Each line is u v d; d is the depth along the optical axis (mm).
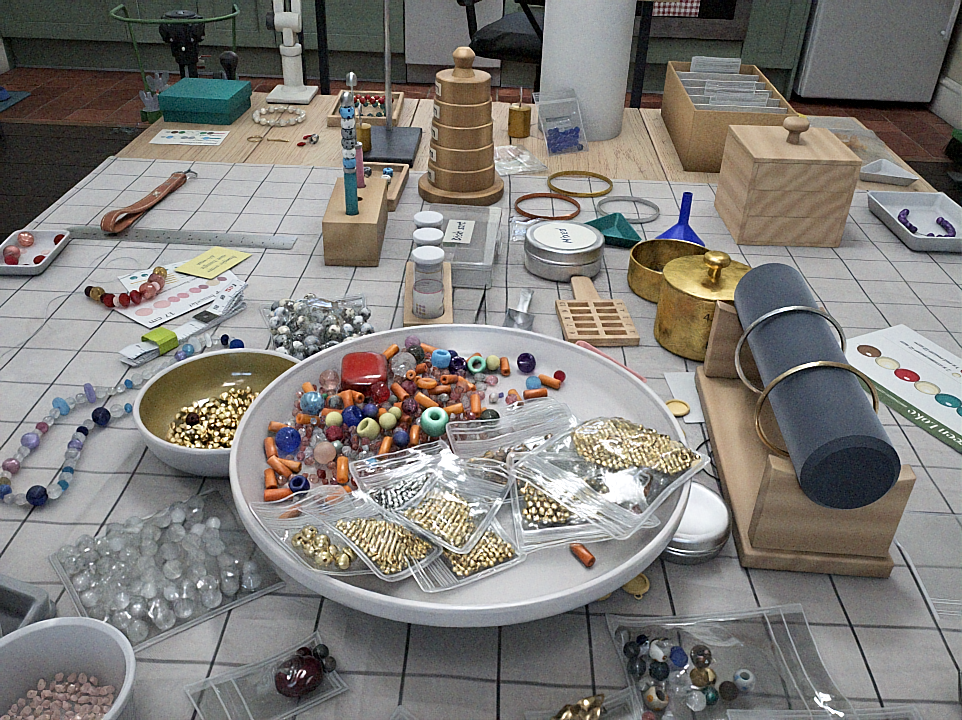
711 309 627
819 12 3821
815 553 467
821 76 3947
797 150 813
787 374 472
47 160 3120
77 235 808
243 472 435
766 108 1011
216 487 517
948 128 3799
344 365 512
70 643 383
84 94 3839
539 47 2815
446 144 875
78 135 3364
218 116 1106
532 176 981
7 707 374
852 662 423
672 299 644
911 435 583
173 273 749
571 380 535
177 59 2447
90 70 4185
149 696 395
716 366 607
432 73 4146
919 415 602
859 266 806
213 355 573
